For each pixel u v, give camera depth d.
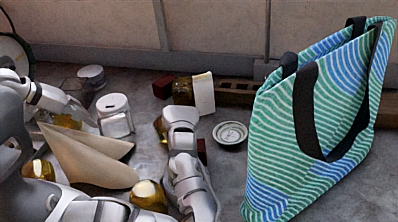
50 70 1.361
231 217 0.761
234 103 1.072
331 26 1.062
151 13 1.212
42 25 1.388
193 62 1.222
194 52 1.202
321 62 0.556
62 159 0.834
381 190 0.781
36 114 1.063
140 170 0.897
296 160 0.636
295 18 1.078
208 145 0.947
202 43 1.230
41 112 1.105
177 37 1.243
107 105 1.080
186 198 0.640
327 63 0.568
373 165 0.839
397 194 0.769
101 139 0.877
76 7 1.286
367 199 0.766
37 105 0.730
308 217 0.744
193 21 1.185
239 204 0.786
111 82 1.249
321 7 1.034
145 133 1.010
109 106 1.078
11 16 1.404
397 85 1.060
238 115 1.036
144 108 1.107
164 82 1.121
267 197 0.650
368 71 0.640
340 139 0.704
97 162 0.816
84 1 1.259
